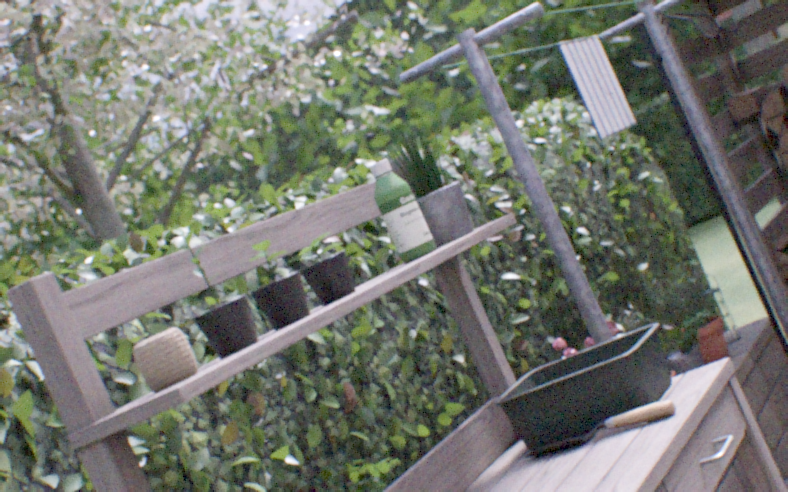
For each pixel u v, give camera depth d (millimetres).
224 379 1817
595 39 4332
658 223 6422
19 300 1813
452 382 4120
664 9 4432
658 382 2665
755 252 4453
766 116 5734
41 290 1810
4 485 2556
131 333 3120
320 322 2074
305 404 3489
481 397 4263
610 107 4191
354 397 3630
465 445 2708
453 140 5552
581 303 2976
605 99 4178
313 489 3361
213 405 3164
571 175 5798
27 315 1812
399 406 3828
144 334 3161
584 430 2638
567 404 2635
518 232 5000
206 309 3422
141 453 2921
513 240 4978
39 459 2682
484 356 2915
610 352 2821
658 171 6883
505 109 2971
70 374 1801
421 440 3848
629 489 2091
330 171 4718
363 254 4019
